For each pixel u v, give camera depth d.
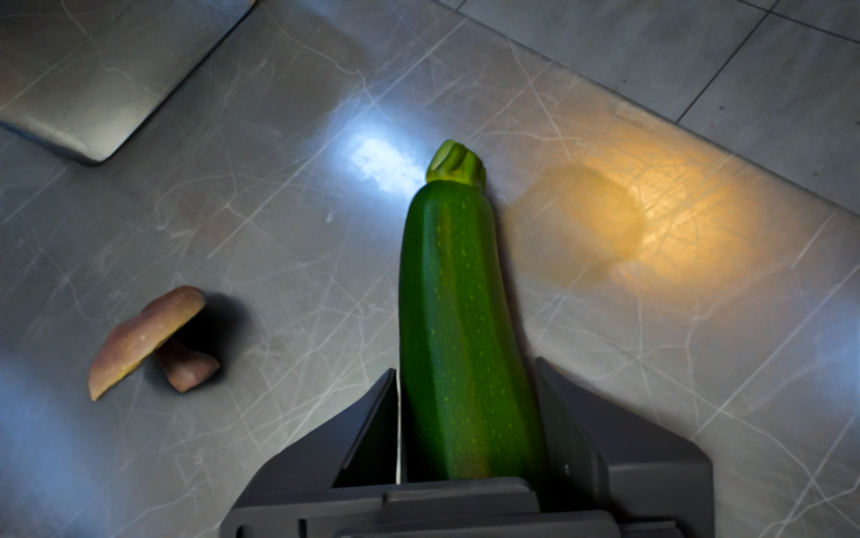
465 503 0.114
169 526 0.238
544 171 0.247
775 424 0.192
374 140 0.277
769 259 0.210
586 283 0.225
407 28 0.295
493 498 0.115
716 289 0.211
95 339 0.281
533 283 0.231
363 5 0.309
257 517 0.116
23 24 0.255
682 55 1.248
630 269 0.222
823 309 0.200
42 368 0.284
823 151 1.099
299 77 0.304
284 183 0.283
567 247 0.232
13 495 0.263
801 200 0.214
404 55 0.290
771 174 0.221
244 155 0.296
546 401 0.178
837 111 1.117
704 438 0.196
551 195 0.242
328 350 0.246
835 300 0.200
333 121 0.288
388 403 0.179
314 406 0.239
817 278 0.204
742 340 0.203
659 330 0.212
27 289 0.304
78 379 0.276
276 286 0.264
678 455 0.123
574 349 0.218
